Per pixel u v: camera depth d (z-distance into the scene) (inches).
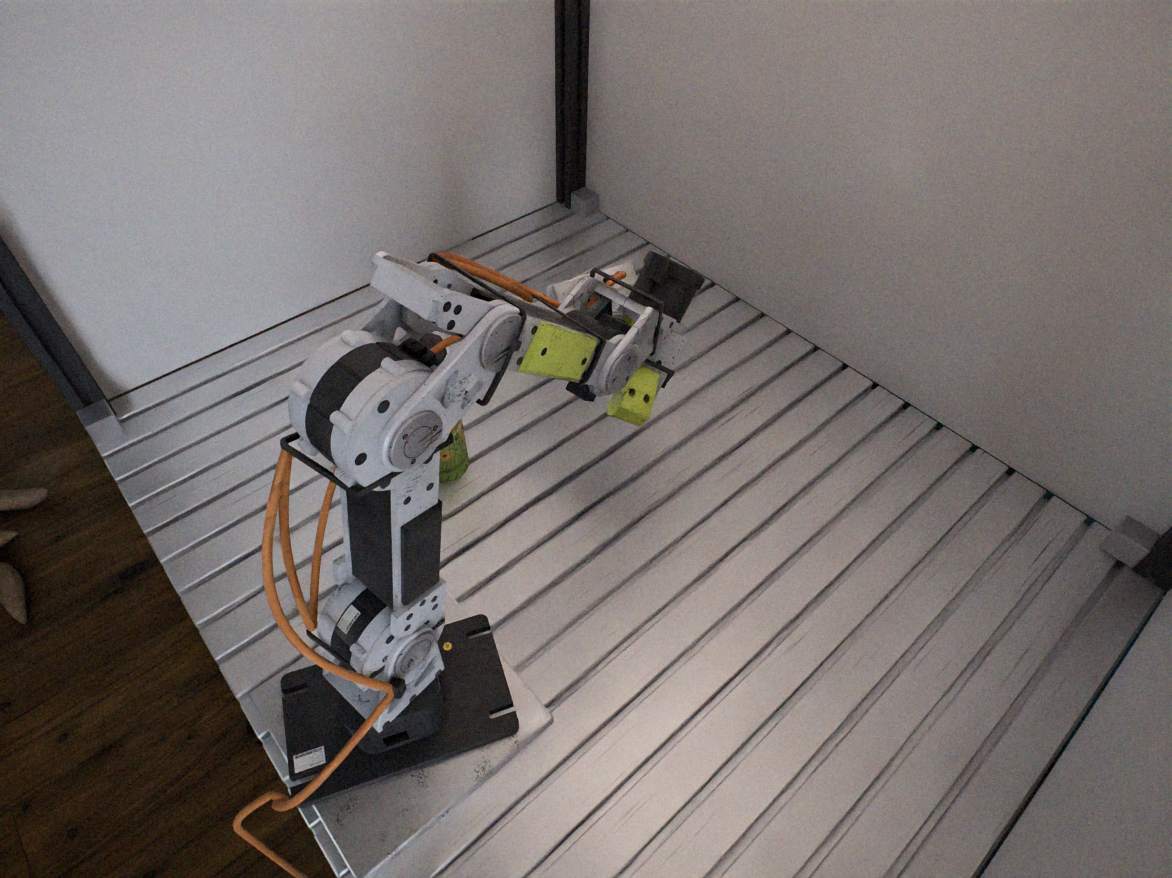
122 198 33.94
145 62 31.43
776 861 24.85
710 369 41.51
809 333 42.98
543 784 26.87
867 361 40.70
